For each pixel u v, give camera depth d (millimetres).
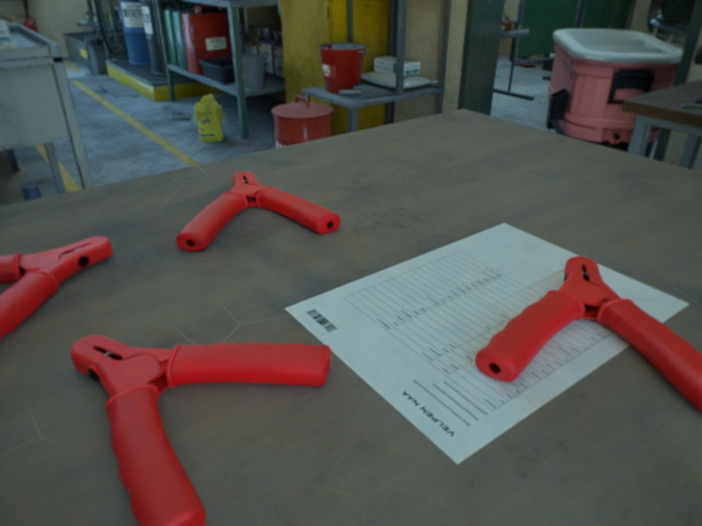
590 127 2571
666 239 600
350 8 2909
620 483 323
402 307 484
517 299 495
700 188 730
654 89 2435
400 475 328
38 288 478
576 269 500
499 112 4164
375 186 739
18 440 353
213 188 734
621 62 2376
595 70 2451
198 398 386
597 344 438
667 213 660
